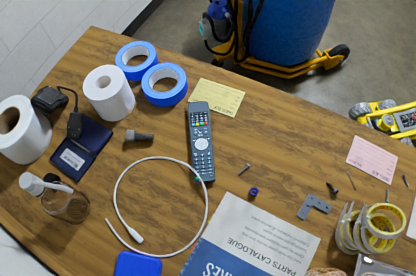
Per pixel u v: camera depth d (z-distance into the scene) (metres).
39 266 0.499
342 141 0.685
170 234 0.600
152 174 0.664
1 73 1.093
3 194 0.645
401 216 0.487
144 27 1.968
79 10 1.391
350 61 1.771
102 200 0.638
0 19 0.967
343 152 0.672
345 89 1.668
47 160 0.688
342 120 0.712
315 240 0.542
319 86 1.682
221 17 1.354
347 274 0.542
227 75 0.788
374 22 1.954
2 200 0.638
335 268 0.550
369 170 0.645
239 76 0.785
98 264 0.570
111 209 0.628
